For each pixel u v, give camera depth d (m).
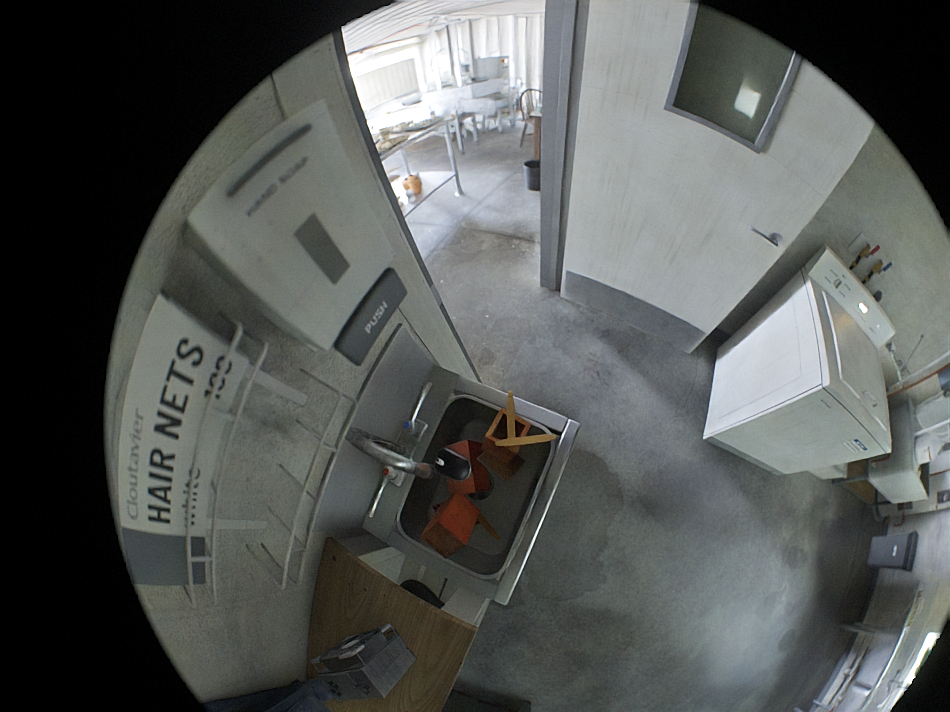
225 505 0.161
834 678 0.753
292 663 0.248
